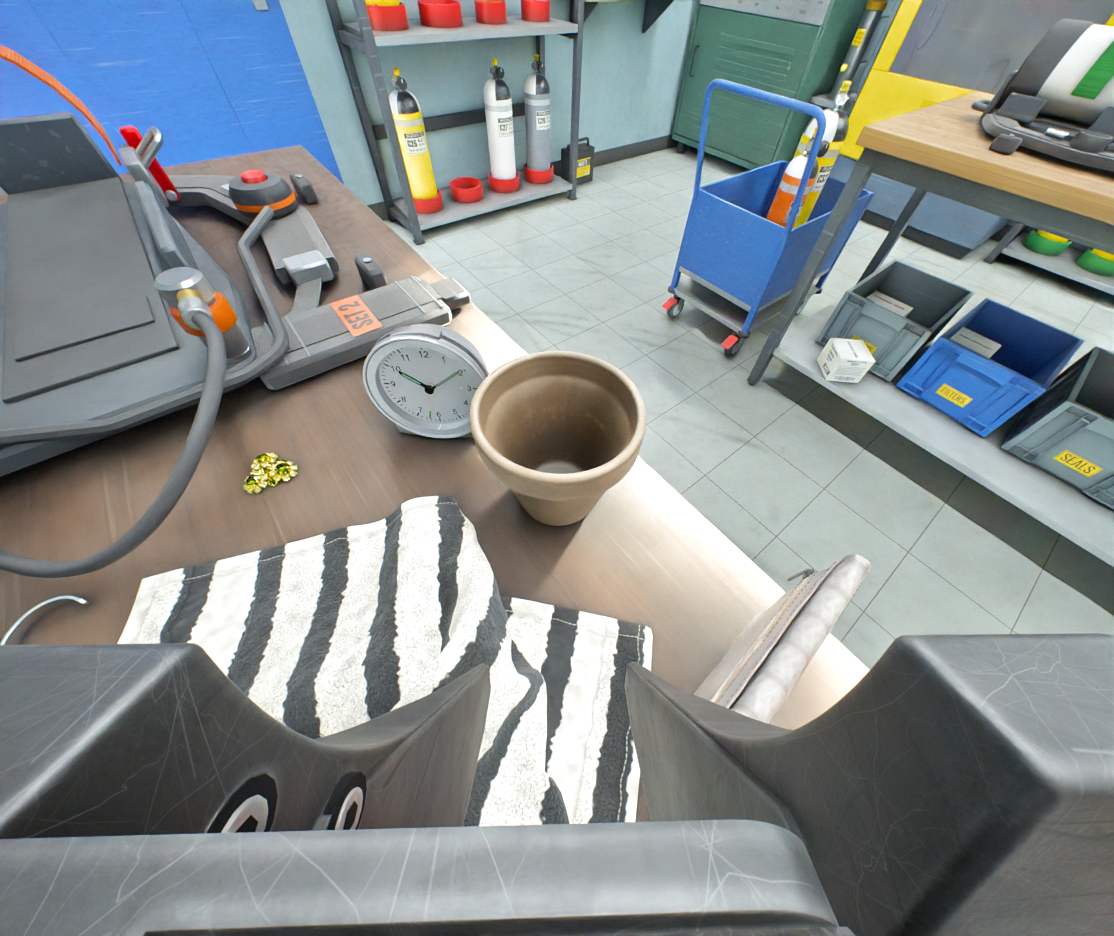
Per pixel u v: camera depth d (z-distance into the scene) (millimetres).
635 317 2007
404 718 75
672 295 2142
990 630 1156
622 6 2603
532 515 306
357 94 2037
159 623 254
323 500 320
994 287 2345
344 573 280
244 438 354
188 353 369
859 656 1099
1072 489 1223
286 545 293
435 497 310
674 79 3181
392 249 562
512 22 2090
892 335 1402
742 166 3384
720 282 1694
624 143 3261
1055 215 893
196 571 278
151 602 264
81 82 1394
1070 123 1014
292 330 406
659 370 1774
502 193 2594
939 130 1055
